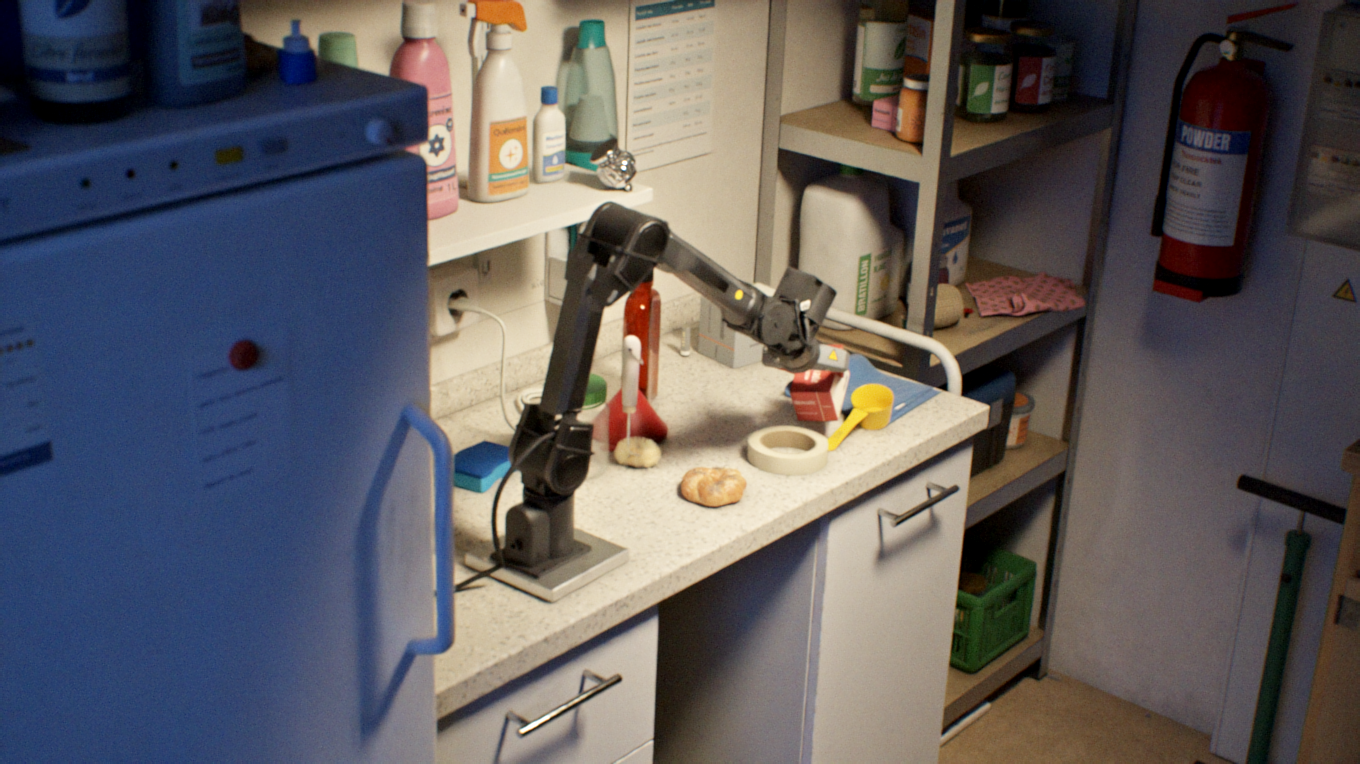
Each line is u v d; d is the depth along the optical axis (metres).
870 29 3.051
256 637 1.667
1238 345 3.289
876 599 2.694
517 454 2.168
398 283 1.681
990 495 3.313
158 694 1.595
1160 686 3.594
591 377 2.457
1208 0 3.151
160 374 1.502
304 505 1.667
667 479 2.465
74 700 1.526
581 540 2.248
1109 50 3.298
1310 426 3.171
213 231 1.503
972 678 3.518
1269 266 3.210
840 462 2.540
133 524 1.523
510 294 2.693
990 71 3.039
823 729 2.679
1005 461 3.449
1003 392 3.366
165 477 1.535
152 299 1.475
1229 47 3.017
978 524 3.779
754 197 3.098
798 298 2.369
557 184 2.479
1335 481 3.168
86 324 1.433
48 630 1.486
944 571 2.840
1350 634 2.821
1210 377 3.343
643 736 2.316
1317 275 3.089
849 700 2.716
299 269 1.585
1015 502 3.703
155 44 1.503
